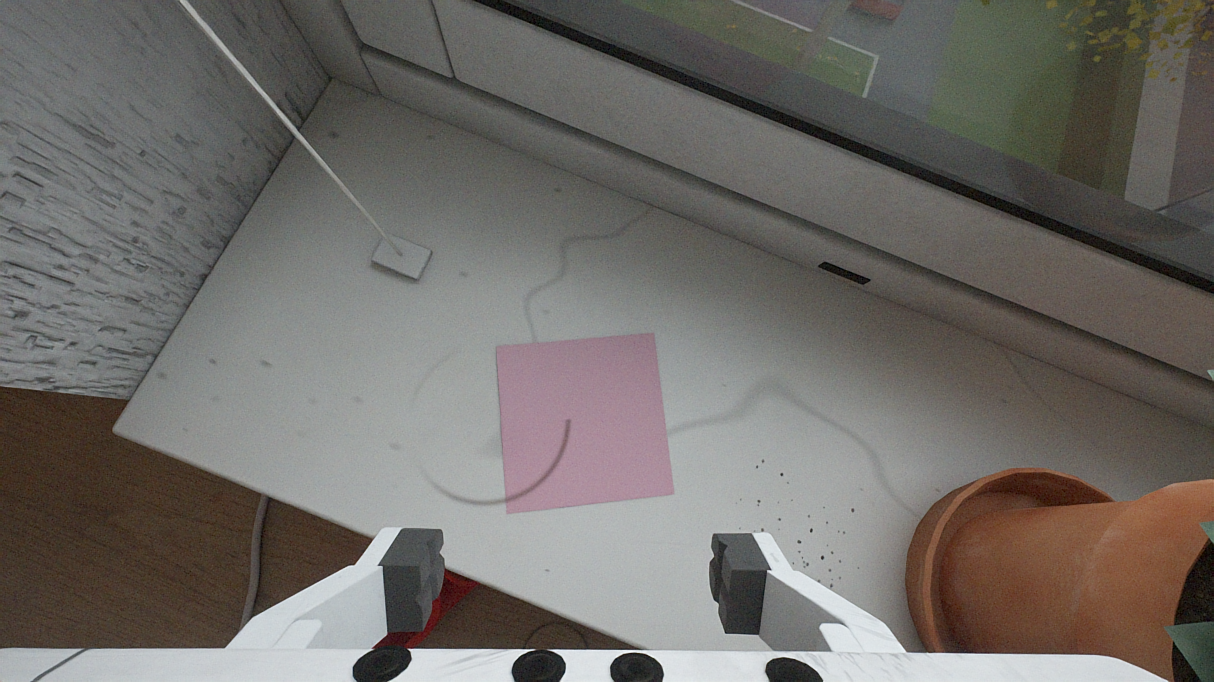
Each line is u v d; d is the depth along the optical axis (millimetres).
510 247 239
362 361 223
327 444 214
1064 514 179
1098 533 157
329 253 232
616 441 223
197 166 203
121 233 185
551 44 177
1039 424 241
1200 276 167
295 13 212
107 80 162
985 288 213
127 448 446
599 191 249
